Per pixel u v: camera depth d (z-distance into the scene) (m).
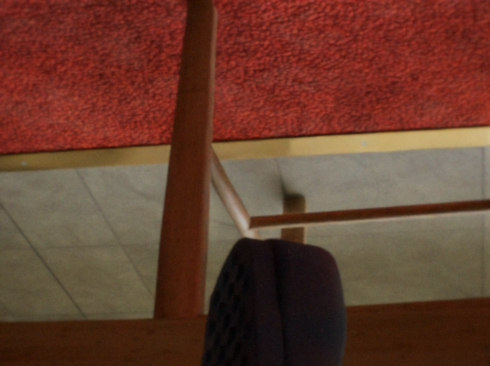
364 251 1.702
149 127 1.429
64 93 1.369
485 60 1.281
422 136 1.418
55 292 1.870
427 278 1.776
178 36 1.264
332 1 1.202
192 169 1.089
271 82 1.336
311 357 0.144
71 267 1.785
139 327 0.411
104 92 1.365
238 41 1.269
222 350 0.156
